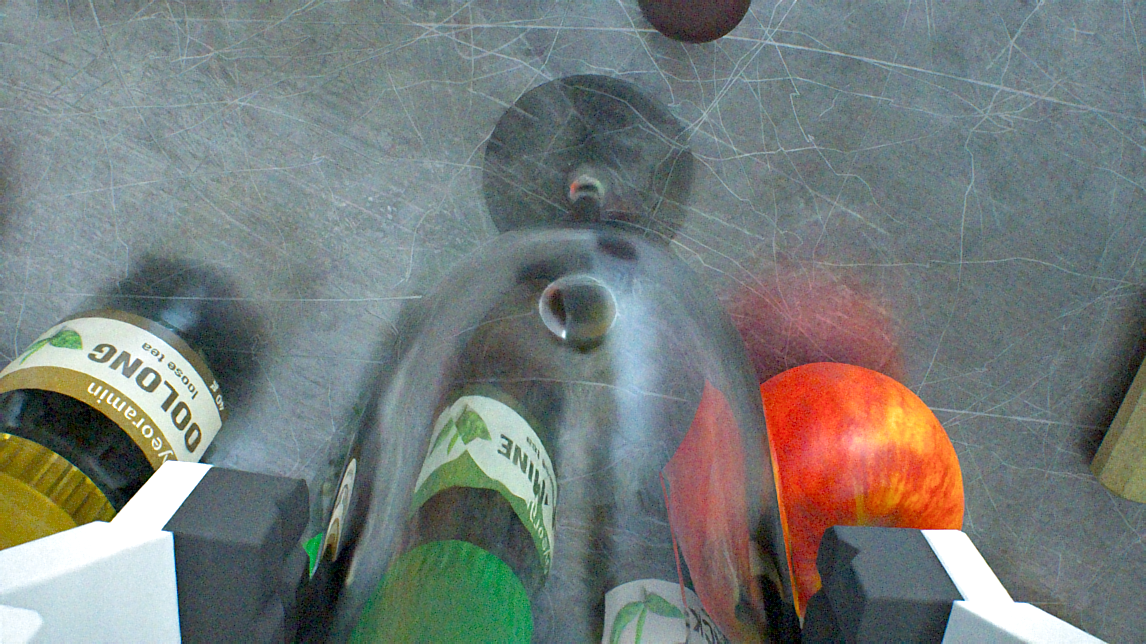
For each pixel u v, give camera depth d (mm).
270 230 292
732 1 242
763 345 301
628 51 268
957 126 272
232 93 276
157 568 85
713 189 283
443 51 270
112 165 285
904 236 286
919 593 89
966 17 260
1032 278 290
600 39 267
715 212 285
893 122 273
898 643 89
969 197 281
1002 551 329
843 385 265
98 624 80
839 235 287
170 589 87
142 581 84
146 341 273
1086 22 259
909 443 254
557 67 271
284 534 98
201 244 294
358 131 279
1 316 306
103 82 275
